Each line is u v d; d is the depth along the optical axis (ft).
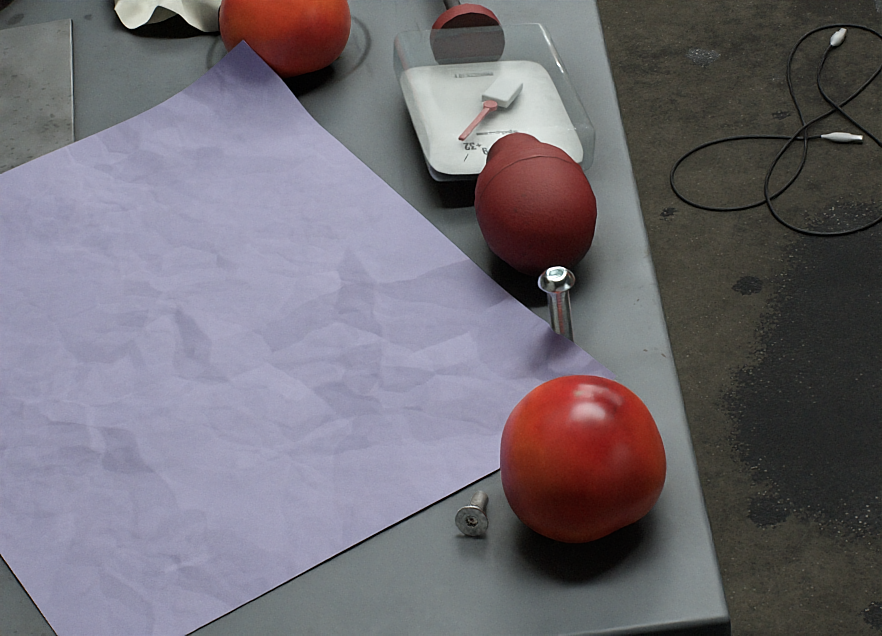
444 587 2.648
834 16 8.784
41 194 3.299
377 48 3.522
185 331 3.043
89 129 3.434
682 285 7.657
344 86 3.452
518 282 3.056
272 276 3.114
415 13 3.586
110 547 2.748
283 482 2.803
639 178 8.130
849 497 6.830
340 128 3.369
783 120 8.306
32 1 3.731
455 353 2.954
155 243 3.197
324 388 2.928
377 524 2.732
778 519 6.791
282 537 2.731
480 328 2.985
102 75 3.543
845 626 6.449
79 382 2.986
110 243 3.207
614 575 2.635
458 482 2.772
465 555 2.683
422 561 2.683
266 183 3.277
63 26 3.644
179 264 3.155
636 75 8.618
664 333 2.949
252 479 2.813
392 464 2.808
